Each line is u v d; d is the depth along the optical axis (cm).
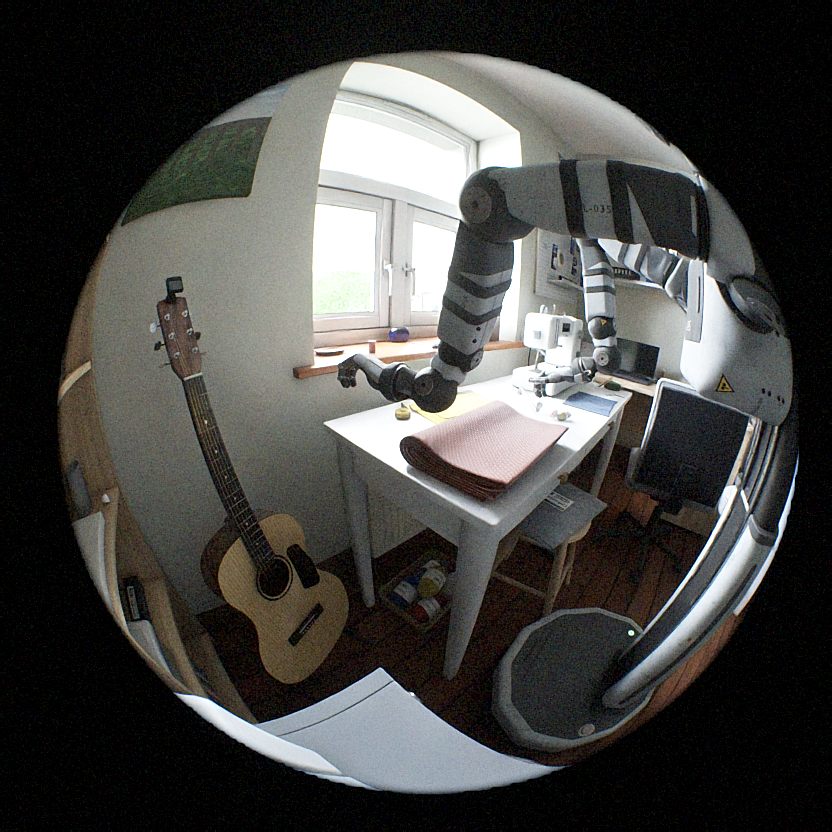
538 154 125.6
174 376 55.1
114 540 30.4
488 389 110.2
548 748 33.8
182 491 62.3
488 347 132.2
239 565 51.2
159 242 40.1
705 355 23.1
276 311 69.8
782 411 14.3
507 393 106.5
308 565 70.1
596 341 60.2
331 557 107.1
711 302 20.5
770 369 14.6
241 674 62.2
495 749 46.4
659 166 110.3
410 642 88.3
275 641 54.4
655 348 155.4
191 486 64.1
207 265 52.5
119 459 46.5
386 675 23.7
